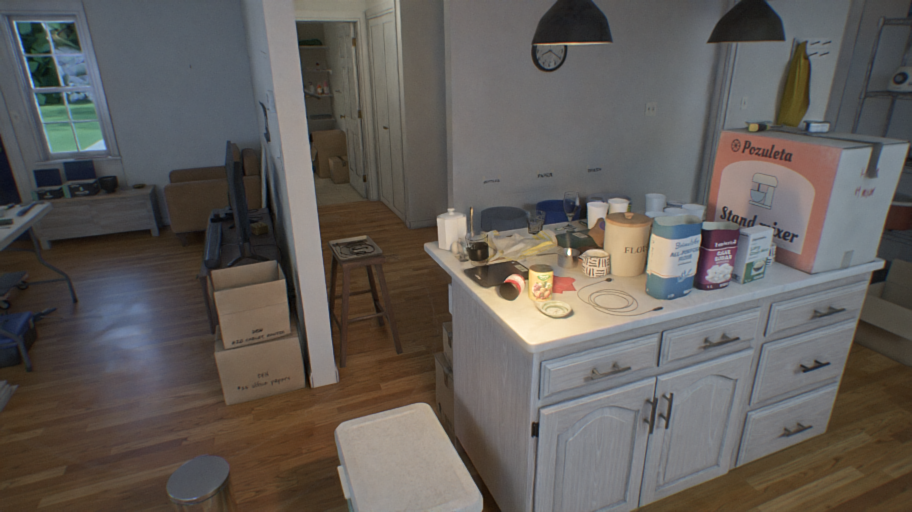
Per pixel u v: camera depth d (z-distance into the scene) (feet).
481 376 6.063
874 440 7.602
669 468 6.024
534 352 4.647
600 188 14.886
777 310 5.837
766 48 15.502
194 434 7.989
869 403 8.401
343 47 20.781
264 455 7.536
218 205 16.052
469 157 13.046
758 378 6.164
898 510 6.440
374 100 19.480
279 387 8.872
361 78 19.310
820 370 6.555
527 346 4.653
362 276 13.699
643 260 5.956
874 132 11.535
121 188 17.230
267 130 11.311
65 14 15.549
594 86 13.727
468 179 13.233
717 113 15.226
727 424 6.198
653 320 5.087
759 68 15.653
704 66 14.861
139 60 16.597
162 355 10.169
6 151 16.084
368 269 10.476
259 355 8.552
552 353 4.840
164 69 16.925
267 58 7.756
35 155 16.340
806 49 15.637
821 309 6.126
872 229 6.023
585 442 5.322
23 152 16.250
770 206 6.277
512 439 5.480
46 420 8.368
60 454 7.631
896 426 7.876
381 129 19.239
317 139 24.442
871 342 9.872
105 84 16.469
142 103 17.002
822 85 16.886
